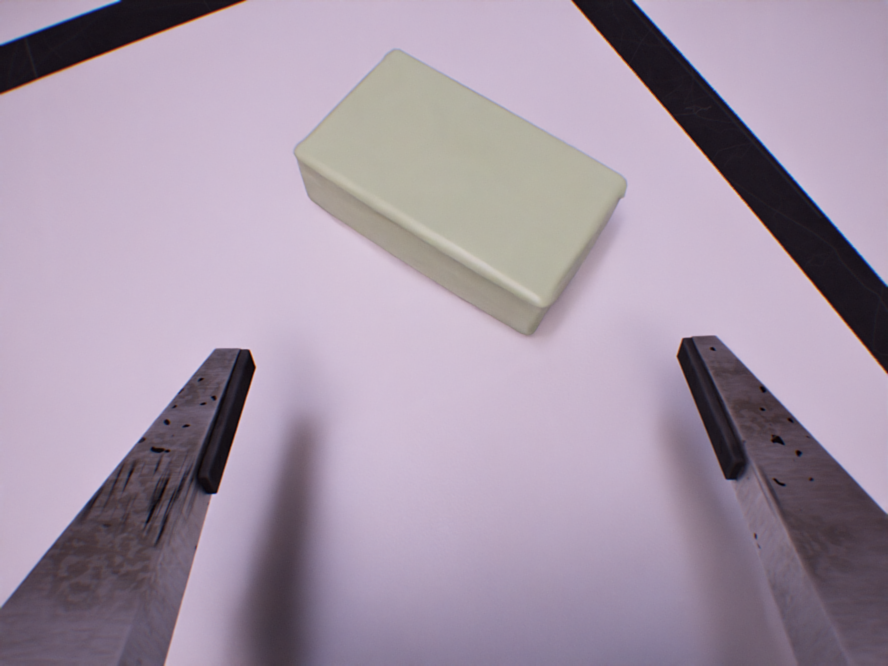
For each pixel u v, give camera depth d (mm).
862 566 86
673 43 226
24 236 182
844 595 83
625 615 154
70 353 169
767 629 154
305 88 208
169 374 169
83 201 187
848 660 76
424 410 170
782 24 233
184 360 171
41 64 205
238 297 179
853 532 91
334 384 171
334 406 169
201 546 153
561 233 161
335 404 169
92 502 97
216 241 185
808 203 203
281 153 198
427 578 154
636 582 157
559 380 175
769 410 111
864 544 89
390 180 164
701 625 154
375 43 217
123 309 175
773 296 189
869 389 180
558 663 149
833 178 208
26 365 167
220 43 213
